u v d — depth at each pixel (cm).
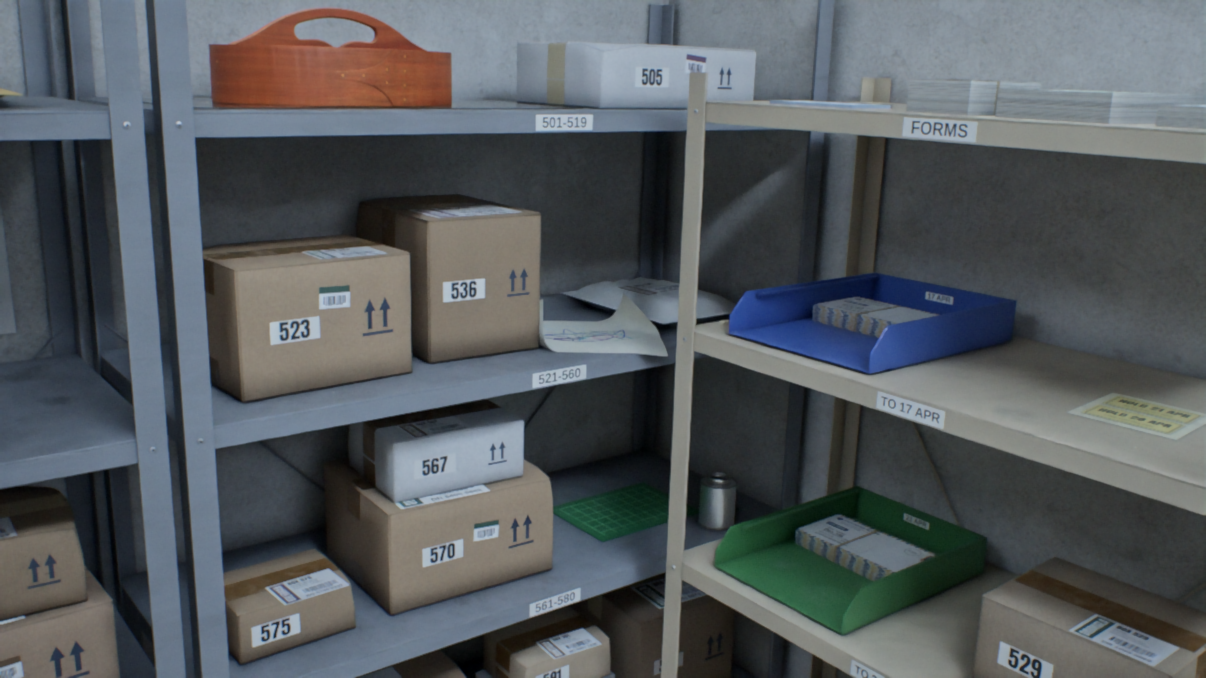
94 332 161.1
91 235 159.8
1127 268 150.7
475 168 198.6
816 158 188.1
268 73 139.1
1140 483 110.2
